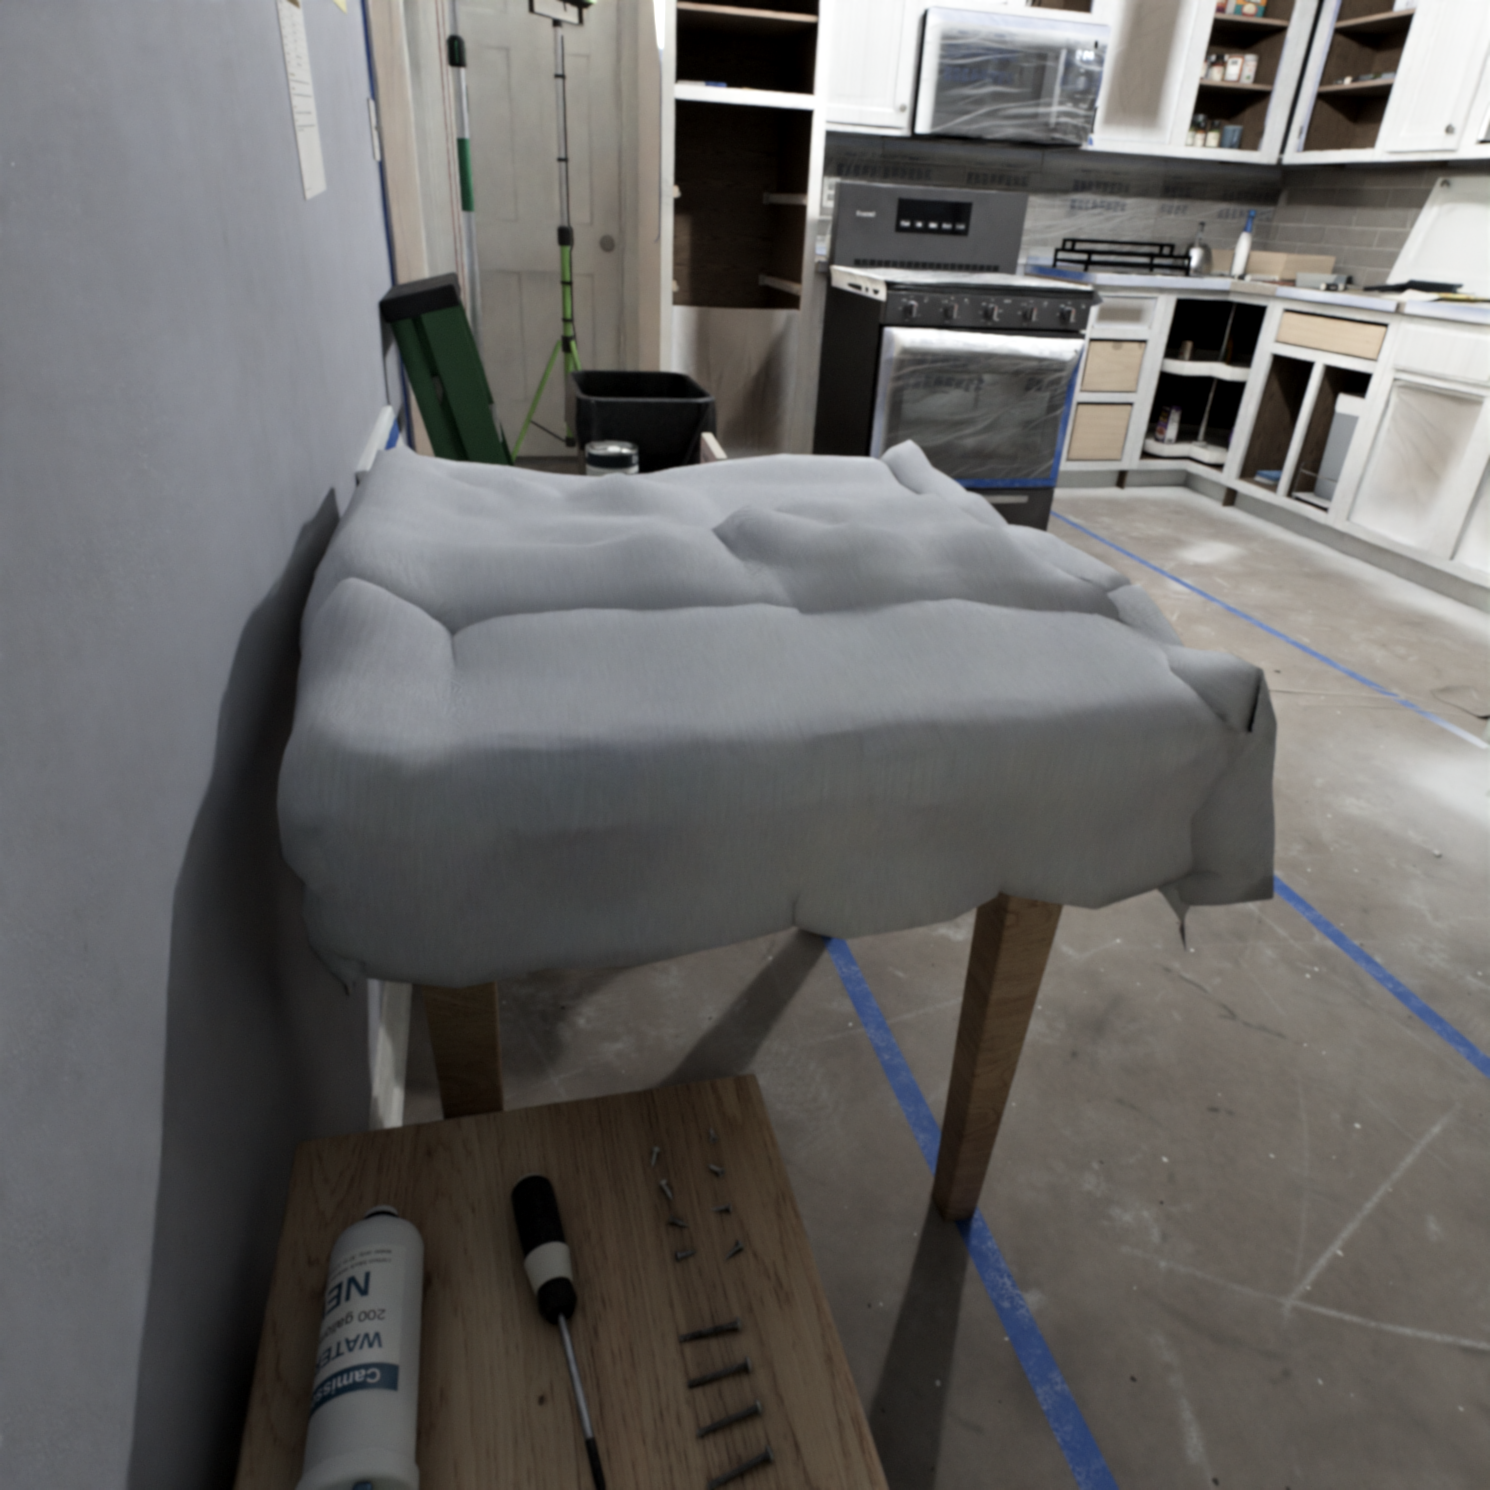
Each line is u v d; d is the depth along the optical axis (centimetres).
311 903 71.3
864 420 355.2
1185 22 411.7
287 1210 70.5
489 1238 69.4
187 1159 58.2
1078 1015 157.9
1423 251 404.2
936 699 79.6
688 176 421.1
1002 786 78.9
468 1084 94.0
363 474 151.0
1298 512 409.4
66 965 44.6
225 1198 64.7
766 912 81.6
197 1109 60.5
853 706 78.1
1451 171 398.8
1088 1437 103.0
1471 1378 110.4
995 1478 99.2
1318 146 441.0
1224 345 468.4
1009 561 98.0
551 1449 57.9
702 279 441.3
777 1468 57.6
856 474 140.9
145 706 56.6
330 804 65.7
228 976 68.7
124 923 51.4
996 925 102.5
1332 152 417.0
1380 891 192.1
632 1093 81.2
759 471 139.1
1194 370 453.2
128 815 53.0
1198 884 93.1
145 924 54.3
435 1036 90.1
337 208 151.8
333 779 65.1
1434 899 190.7
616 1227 70.6
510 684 76.9
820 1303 66.4
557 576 88.1
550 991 156.6
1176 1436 103.5
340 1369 55.8
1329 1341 113.3
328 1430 53.2
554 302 440.4
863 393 354.4
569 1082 140.8
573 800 70.2
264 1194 73.8
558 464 461.7
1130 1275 119.2
